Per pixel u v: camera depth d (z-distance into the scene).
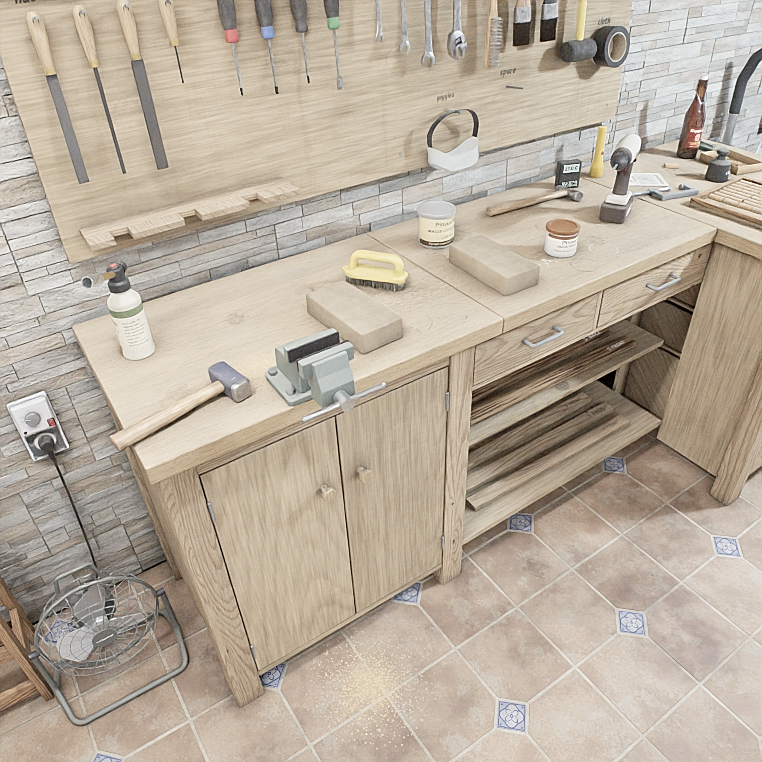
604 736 1.527
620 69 2.009
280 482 1.298
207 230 1.550
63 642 1.564
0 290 1.348
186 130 1.367
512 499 1.955
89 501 1.733
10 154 1.233
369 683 1.661
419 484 1.575
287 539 1.397
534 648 1.722
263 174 1.517
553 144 2.064
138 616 1.637
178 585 1.924
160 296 1.561
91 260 1.423
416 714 1.592
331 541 1.489
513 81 1.795
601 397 2.331
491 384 1.899
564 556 1.960
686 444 2.160
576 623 1.776
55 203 1.291
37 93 1.177
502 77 1.767
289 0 1.350
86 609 1.531
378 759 1.508
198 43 1.293
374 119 1.610
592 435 2.144
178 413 1.155
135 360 1.331
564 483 2.025
